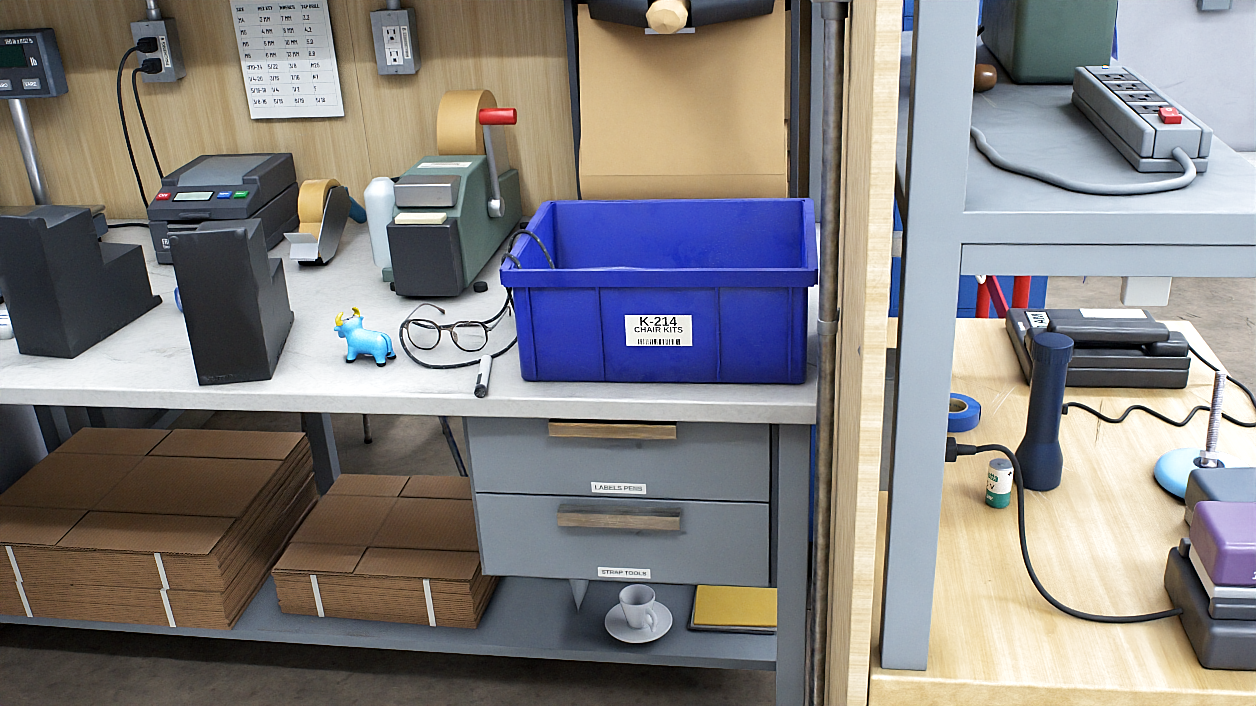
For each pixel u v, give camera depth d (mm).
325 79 2199
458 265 1856
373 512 2355
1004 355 1539
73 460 2476
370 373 1634
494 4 2108
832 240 1215
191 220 2091
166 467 2427
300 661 2400
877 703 985
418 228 1818
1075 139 959
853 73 1047
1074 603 1048
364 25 2159
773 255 1767
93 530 2212
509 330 1752
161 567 2164
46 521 2250
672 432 1552
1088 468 1263
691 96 1961
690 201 1747
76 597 2228
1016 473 1047
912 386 861
